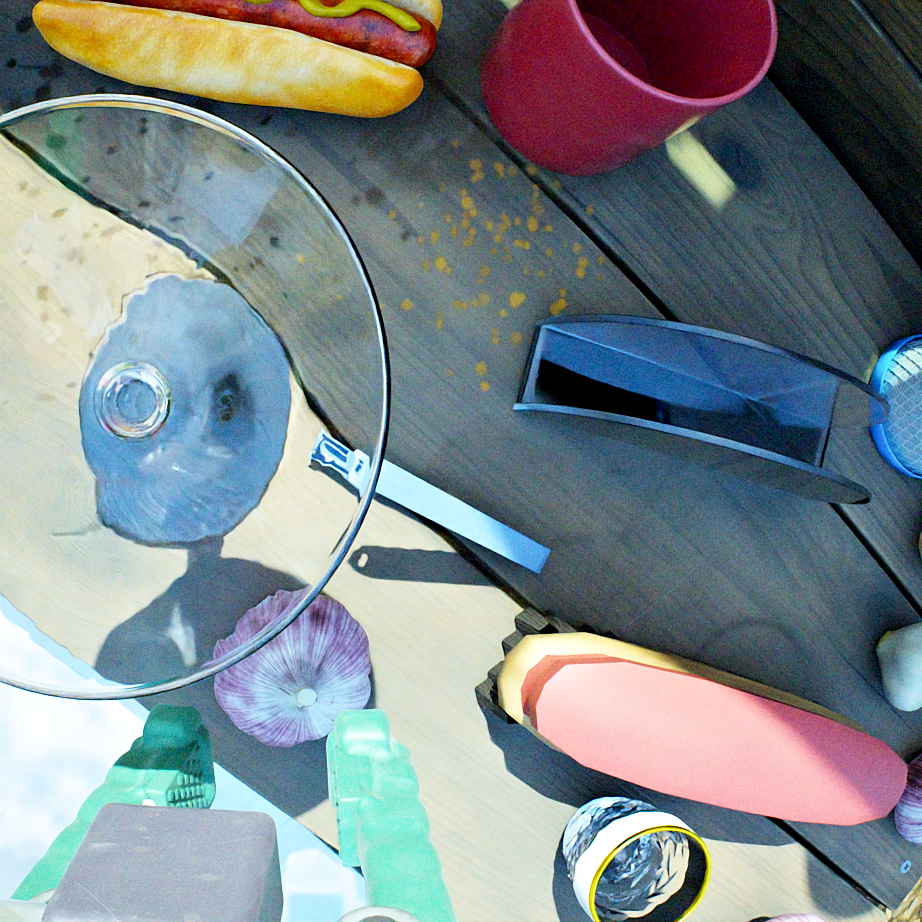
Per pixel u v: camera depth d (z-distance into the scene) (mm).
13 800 398
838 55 340
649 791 376
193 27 262
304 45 273
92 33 255
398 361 335
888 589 408
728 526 379
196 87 280
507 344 347
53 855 166
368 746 227
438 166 335
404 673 342
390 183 331
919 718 421
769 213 378
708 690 308
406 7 290
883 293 399
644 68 354
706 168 368
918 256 411
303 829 442
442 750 348
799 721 320
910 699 376
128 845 120
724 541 378
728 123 371
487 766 354
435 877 173
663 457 368
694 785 307
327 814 336
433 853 183
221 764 324
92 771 410
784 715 318
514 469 350
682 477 371
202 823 129
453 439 343
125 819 128
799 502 389
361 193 328
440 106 334
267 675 287
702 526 375
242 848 124
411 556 340
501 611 352
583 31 246
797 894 406
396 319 334
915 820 393
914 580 413
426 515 293
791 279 383
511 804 357
